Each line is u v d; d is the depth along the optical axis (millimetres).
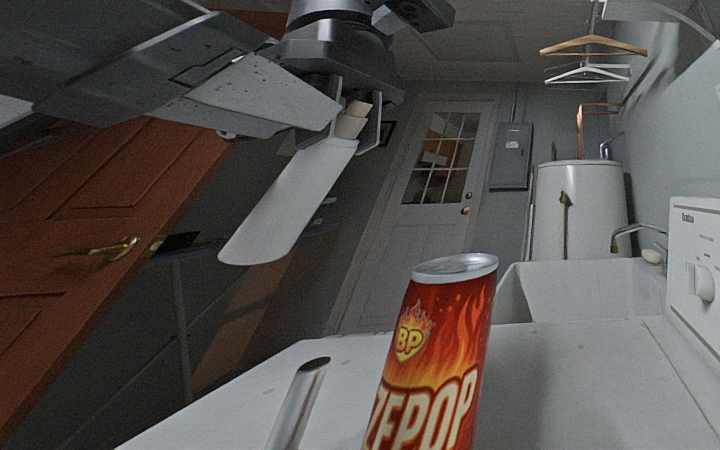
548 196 1105
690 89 730
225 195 1438
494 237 1969
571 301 808
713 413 213
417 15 267
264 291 1642
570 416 185
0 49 86
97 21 101
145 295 1168
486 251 1915
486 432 174
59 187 780
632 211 1276
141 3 111
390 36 289
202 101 121
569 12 1749
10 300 650
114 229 742
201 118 158
